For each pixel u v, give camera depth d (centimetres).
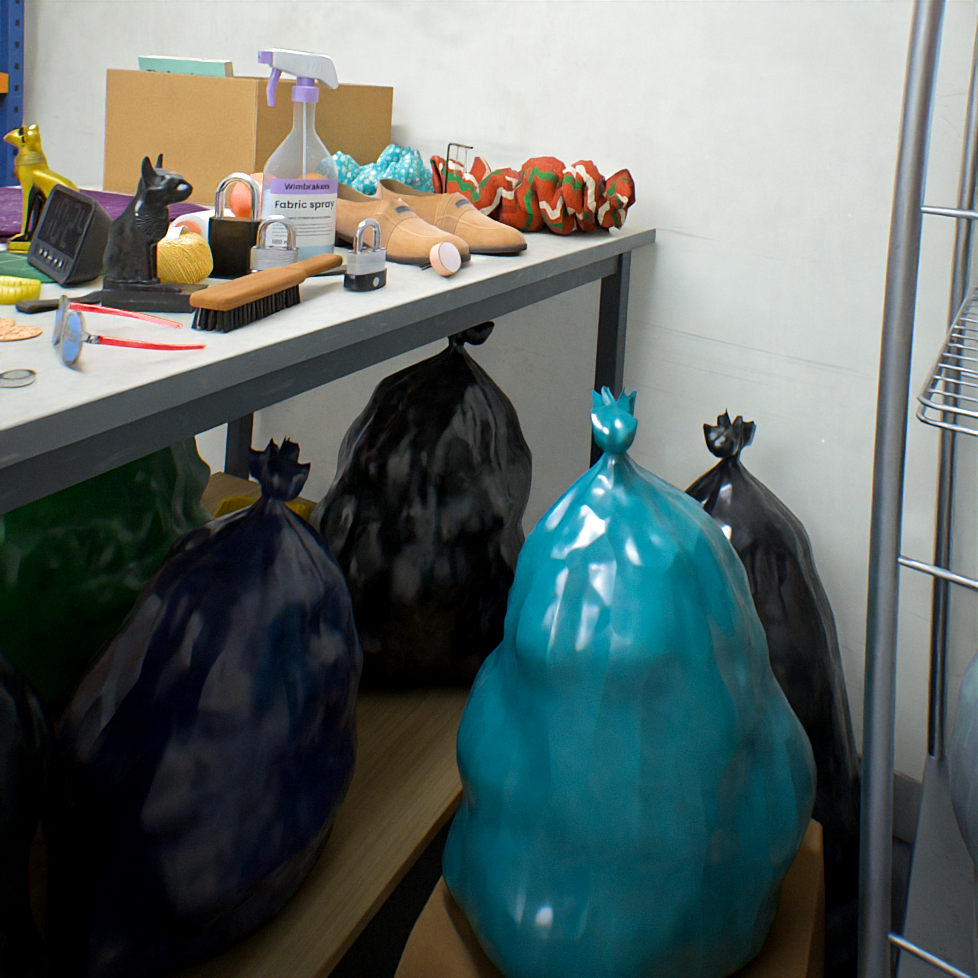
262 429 219.6
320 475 211.3
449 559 140.9
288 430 215.7
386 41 198.7
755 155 160.5
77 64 247.3
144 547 141.6
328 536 146.0
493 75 185.9
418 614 138.3
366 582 139.1
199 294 86.1
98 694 105.8
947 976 113.7
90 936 98.7
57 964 98.5
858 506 154.9
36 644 135.2
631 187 158.2
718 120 163.5
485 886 94.6
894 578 83.4
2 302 92.2
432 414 146.5
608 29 173.2
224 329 85.8
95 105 244.6
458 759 100.6
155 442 78.8
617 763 92.2
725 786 94.1
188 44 227.7
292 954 105.2
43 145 254.9
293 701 105.4
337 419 208.5
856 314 153.6
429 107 193.8
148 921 99.1
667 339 169.6
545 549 99.8
